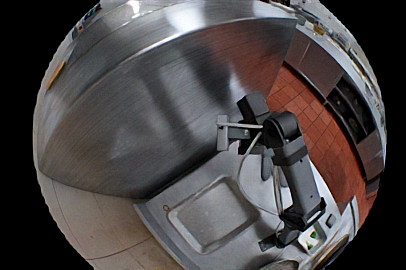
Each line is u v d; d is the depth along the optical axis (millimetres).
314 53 1375
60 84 164
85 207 259
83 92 143
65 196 193
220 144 400
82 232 168
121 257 229
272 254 528
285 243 416
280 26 263
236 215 624
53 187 152
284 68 2058
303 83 1954
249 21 214
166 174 636
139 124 284
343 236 483
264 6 261
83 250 107
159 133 358
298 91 1884
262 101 358
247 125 329
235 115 582
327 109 1790
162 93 260
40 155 105
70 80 160
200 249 532
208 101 382
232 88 400
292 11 1533
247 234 586
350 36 1236
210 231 597
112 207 408
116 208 429
